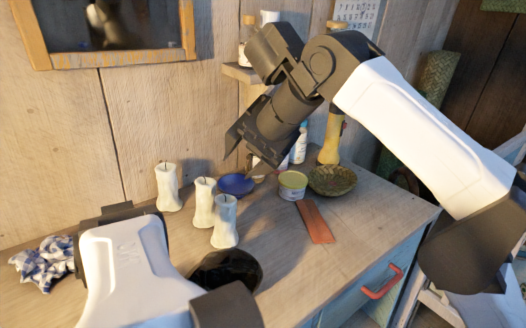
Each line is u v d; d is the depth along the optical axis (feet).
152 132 2.463
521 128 4.521
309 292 1.993
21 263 1.902
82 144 2.185
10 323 1.749
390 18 3.803
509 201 0.928
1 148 1.931
